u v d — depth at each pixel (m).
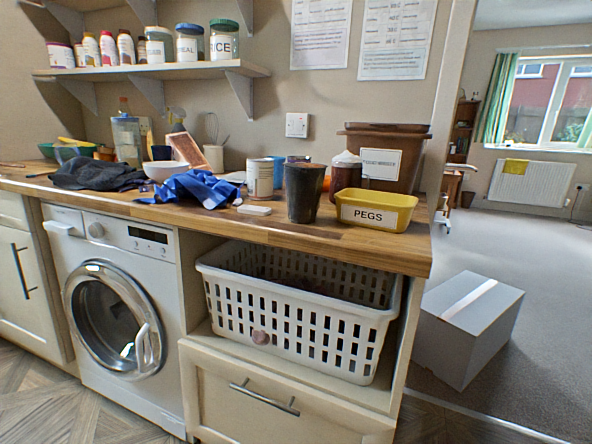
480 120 4.144
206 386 0.857
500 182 4.242
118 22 1.326
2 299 1.262
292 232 0.581
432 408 1.225
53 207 0.977
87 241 0.958
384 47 0.940
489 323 1.294
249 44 1.115
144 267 0.878
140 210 0.730
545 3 3.069
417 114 0.956
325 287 1.041
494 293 1.538
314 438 0.739
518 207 4.300
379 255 0.517
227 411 0.850
